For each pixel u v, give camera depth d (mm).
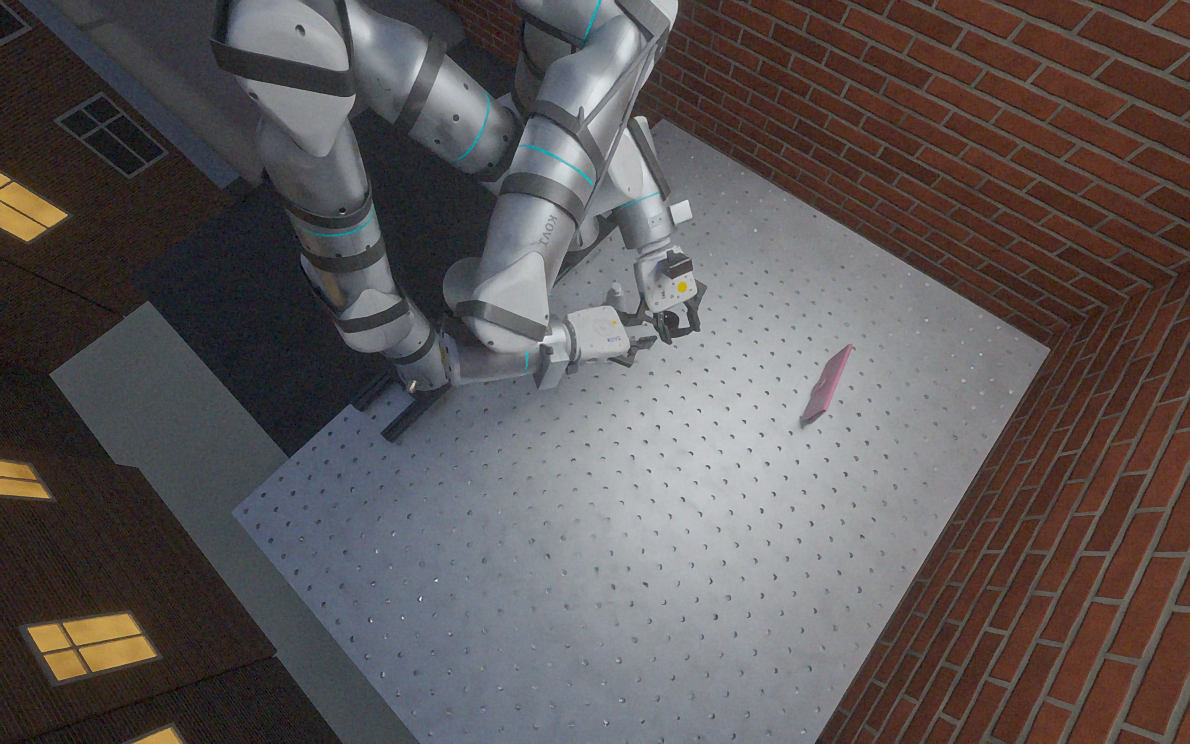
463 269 618
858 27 1379
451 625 950
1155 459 940
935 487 1024
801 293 1202
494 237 527
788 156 1855
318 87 406
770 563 977
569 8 496
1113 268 1385
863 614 940
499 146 584
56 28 2719
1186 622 698
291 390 1982
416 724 892
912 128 1478
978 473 1429
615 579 973
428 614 959
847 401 1098
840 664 910
